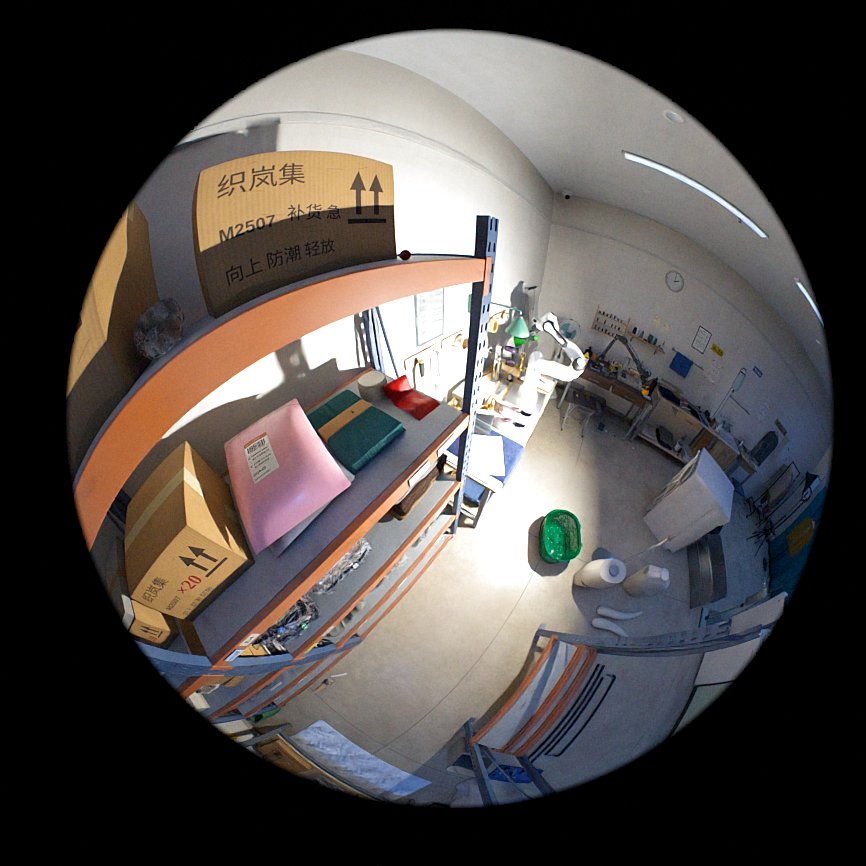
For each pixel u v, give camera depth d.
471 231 0.986
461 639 1.056
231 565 0.244
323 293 0.179
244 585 0.255
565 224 1.807
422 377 1.180
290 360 0.589
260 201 0.109
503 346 2.038
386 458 0.563
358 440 0.555
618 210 1.279
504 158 0.764
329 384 0.771
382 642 0.995
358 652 0.898
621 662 0.637
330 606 0.541
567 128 0.349
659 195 0.550
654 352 2.010
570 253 2.040
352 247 0.278
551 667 0.646
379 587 0.933
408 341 1.047
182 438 0.310
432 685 0.760
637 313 1.925
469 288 1.257
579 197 1.459
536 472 2.154
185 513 0.166
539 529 1.707
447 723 0.486
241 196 0.082
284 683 0.330
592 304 2.273
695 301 1.249
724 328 1.061
